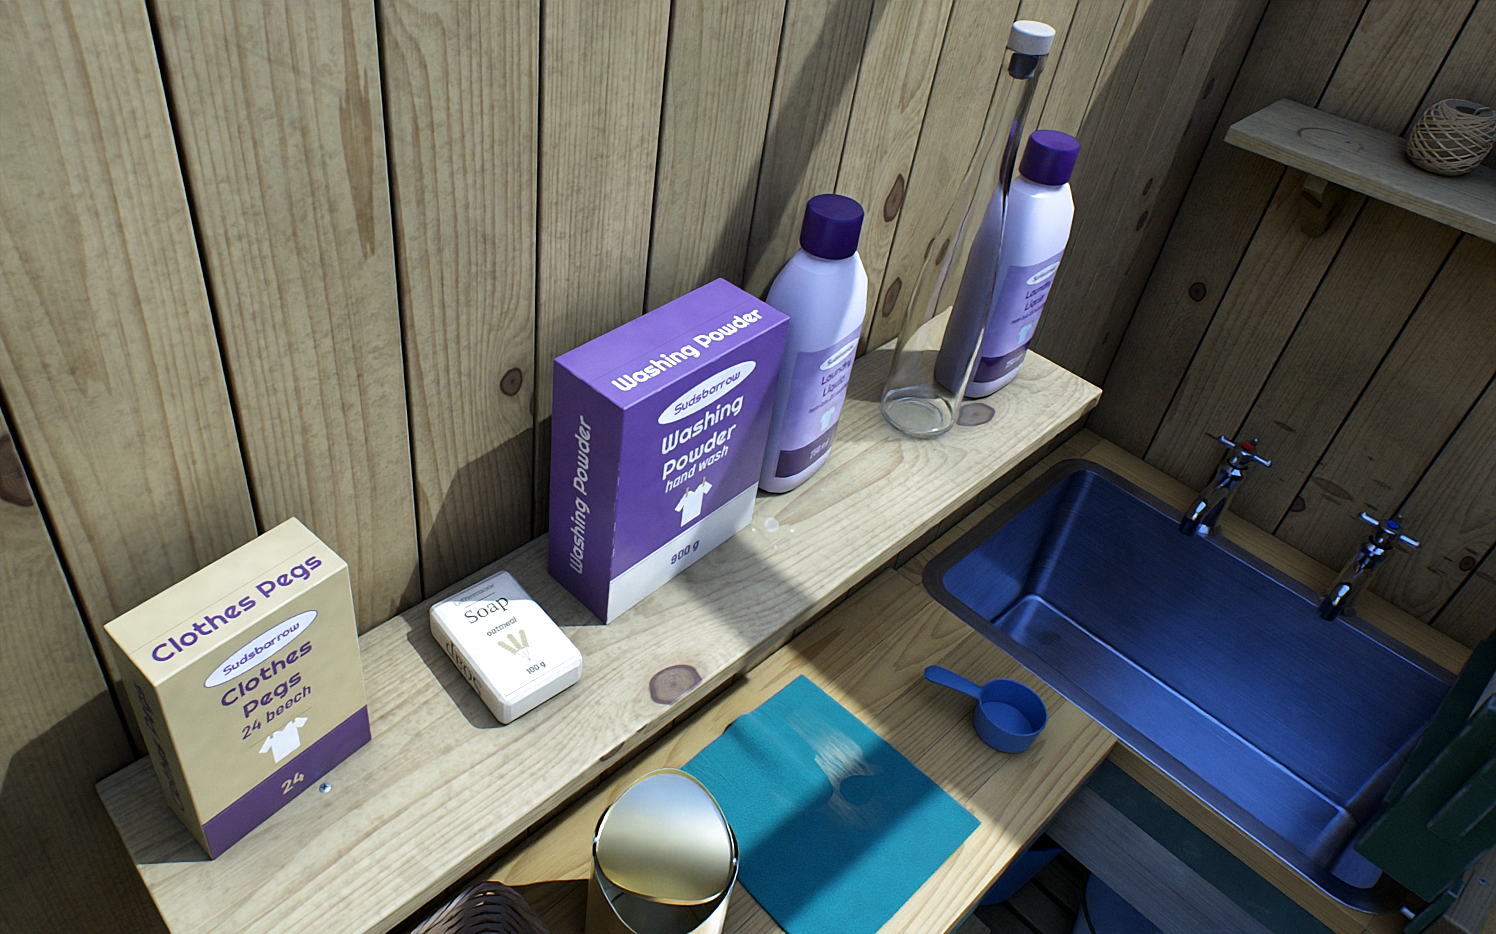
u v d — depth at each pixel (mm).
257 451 561
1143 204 1304
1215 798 1135
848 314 746
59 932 647
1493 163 1135
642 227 681
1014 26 707
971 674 1221
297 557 540
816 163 777
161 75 437
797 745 1129
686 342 654
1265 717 1477
